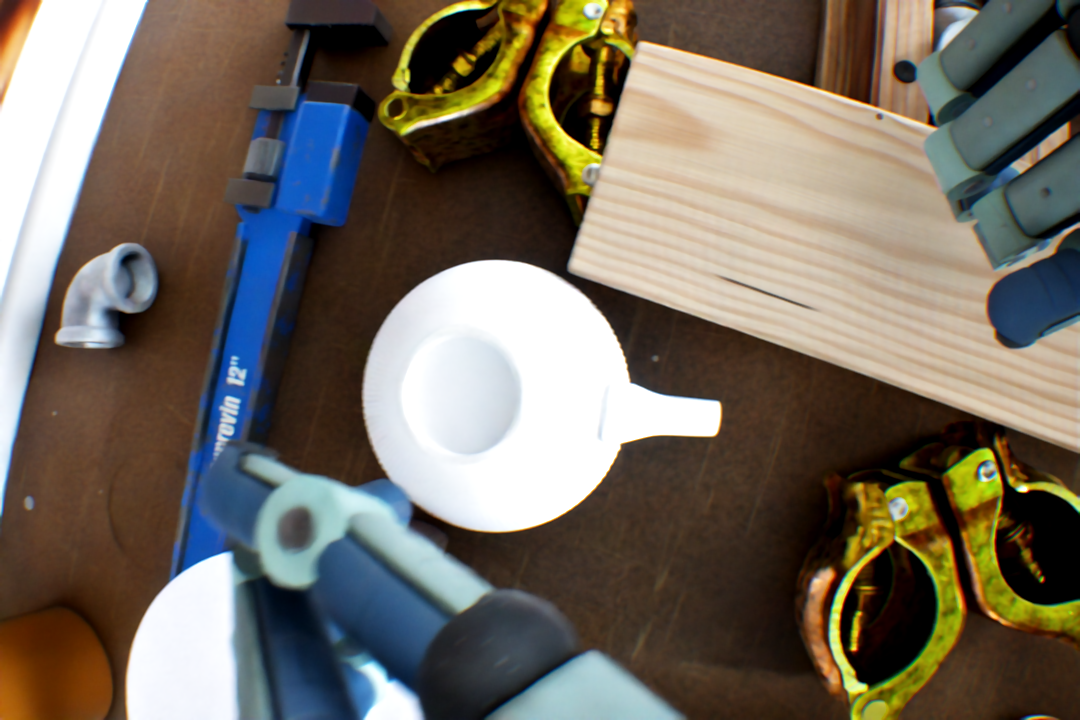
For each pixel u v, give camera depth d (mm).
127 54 376
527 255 265
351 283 291
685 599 221
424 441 179
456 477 179
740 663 209
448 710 54
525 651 56
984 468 158
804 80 236
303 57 301
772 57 242
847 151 169
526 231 267
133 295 326
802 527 211
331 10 291
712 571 220
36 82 321
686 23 257
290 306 288
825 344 170
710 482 226
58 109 340
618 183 193
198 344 315
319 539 73
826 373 218
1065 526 158
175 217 334
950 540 157
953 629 150
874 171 166
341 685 68
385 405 192
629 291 192
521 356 176
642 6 265
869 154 166
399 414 183
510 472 174
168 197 338
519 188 271
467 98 235
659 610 224
